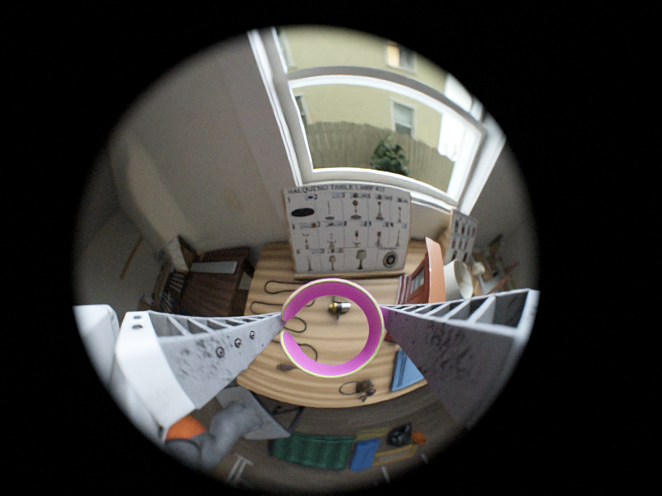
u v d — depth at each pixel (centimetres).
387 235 34.6
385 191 28.0
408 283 32.1
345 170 36.3
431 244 20.0
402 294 33.4
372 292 39.1
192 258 75.7
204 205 42.5
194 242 68.7
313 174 39.9
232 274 56.3
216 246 71.3
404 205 28.1
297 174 34.7
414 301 23.8
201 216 48.3
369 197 30.5
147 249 68.7
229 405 18.8
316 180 42.0
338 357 29.6
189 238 64.6
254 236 61.4
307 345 33.6
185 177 25.5
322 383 24.8
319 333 35.6
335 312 38.5
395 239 34.5
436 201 26.8
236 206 44.6
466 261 23.2
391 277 40.0
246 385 25.1
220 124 12.0
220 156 24.0
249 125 15.5
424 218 33.9
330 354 30.8
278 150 25.1
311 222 37.8
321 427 29.1
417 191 31.8
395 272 38.4
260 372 29.2
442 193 23.8
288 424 34.3
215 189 36.3
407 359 20.4
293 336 36.4
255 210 47.5
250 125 15.6
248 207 46.1
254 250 71.8
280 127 18.2
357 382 22.2
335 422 32.0
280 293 46.2
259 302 45.0
